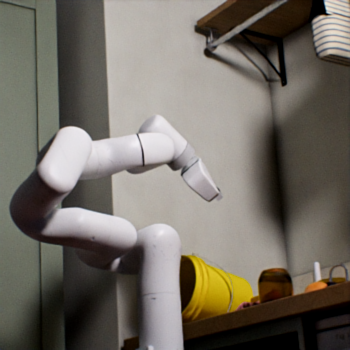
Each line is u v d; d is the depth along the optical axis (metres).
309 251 2.822
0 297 2.532
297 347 2.549
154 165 2.168
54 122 2.777
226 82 2.972
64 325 2.608
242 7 2.816
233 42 3.039
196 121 2.855
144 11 2.861
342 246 2.708
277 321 2.002
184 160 2.256
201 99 2.892
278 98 3.029
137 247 2.048
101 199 2.656
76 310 2.702
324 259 2.764
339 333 1.875
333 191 2.766
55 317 2.599
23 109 2.739
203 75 2.925
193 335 2.212
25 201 1.913
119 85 2.727
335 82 2.814
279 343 2.428
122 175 2.644
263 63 3.090
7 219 2.610
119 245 1.984
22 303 2.564
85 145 1.967
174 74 2.858
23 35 2.812
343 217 2.719
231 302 2.378
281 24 2.945
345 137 2.751
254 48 3.086
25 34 2.817
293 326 1.958
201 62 2.935
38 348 2.553
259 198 2.912
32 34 2.831
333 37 2.315
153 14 2.879
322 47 2.323
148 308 1.994
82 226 1.933
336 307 1.869
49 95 2.794
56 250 2.660
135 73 2.774
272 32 2.997
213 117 2.899
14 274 2.575
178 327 1.997
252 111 3.000
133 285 2.561
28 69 2.788
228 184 2.857
